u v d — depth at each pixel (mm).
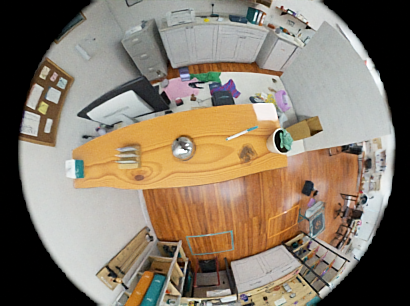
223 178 365
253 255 1249
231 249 1281
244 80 779
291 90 730
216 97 657
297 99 695
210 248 1286
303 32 604
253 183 1410
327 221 1252
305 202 1357
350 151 830
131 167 339
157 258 839
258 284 540
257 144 379
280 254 969
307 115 632
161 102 520
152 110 549
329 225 1223
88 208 435
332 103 342
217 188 1403
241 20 703
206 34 949
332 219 1242
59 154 253
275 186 1402
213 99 725
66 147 329
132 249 684
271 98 761
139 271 533
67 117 318
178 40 988
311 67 390
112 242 509
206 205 1376
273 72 1644
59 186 209
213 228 1334
